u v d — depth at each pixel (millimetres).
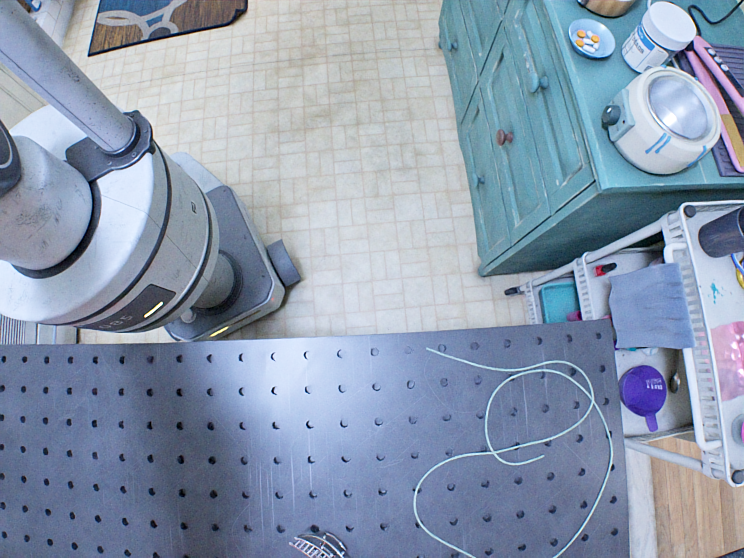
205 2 1605
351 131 1463
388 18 1580
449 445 558
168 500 540
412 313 1319
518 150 873
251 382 578
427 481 547
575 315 1118
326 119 1475
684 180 538
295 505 541
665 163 492
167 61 1549
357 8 1594
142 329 665
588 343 586
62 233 434
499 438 559
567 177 687
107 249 470
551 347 586
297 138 1458
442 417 566
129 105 1505
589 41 576
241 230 1131
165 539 528
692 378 500
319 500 542
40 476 544
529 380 576
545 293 1190
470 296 1329
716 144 548
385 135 1458
